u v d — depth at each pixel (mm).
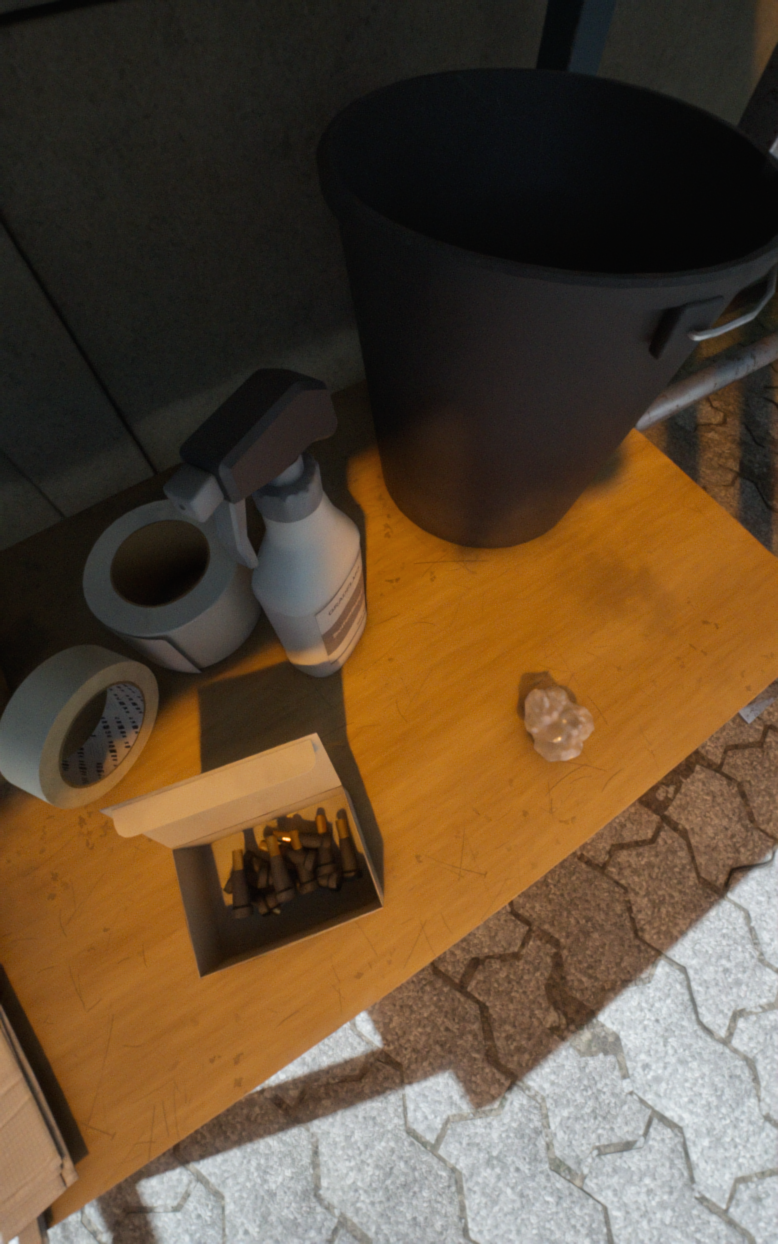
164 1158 445
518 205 363
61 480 495
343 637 355
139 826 230
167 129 332
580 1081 474
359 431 505
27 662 399
